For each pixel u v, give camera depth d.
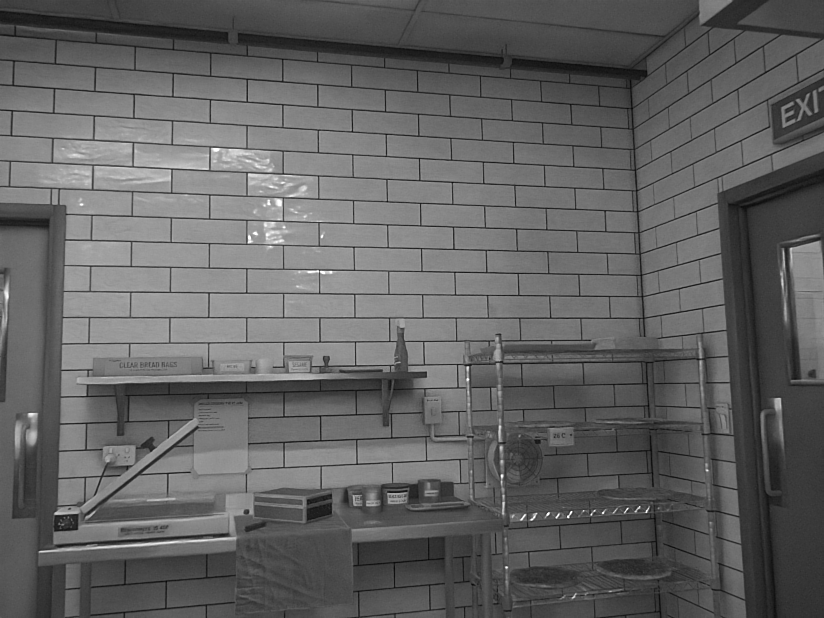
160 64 3.076
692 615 3.114
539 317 3.362
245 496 2.950
